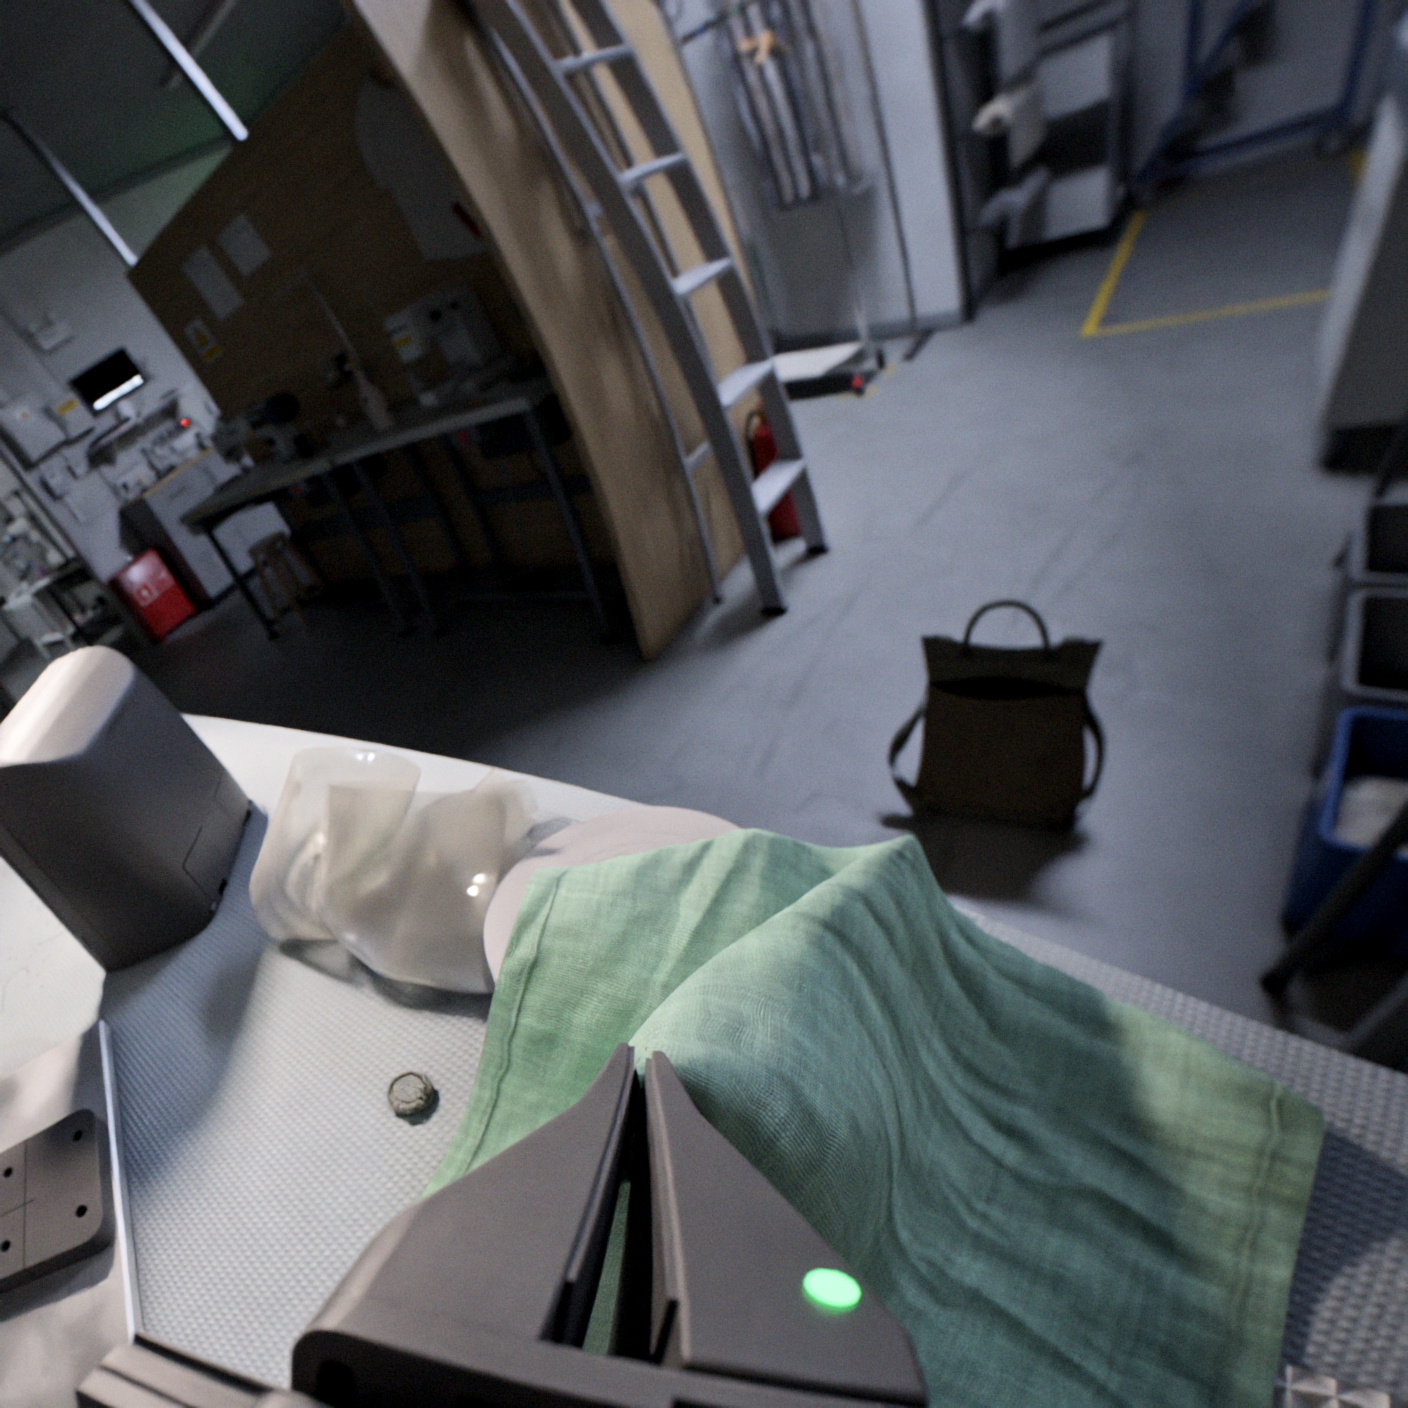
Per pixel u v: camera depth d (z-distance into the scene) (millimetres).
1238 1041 57
